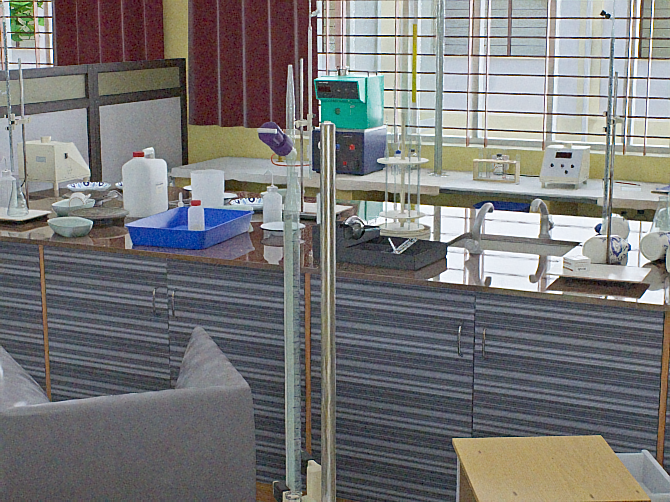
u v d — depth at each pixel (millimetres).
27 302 4568
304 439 4126
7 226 4717
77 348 4501
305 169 7489
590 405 3643
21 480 3112
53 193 5562
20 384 3324
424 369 3871
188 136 8289
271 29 7687
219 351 3601
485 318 3743
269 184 8073
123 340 4396
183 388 3247
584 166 6704
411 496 3980
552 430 3713
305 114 7708
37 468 3118
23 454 3101
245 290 4119
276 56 7715
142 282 4309
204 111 8074
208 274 4175
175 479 3241
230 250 4242
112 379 4453
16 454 3097
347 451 4058
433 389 3870
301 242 4386
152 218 4516
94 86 7195
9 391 3228
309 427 4108
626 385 3581
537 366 3696
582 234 4534
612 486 2949
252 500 3334
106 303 4399
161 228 4263
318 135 7252
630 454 3222
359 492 4067
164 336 4310
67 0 8425
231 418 3264
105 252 4358
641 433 3588
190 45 8022
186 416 3222
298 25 7601
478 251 4185
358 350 3966
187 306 4240
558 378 3673
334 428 964
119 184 5665
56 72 6862
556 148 6747
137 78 7630
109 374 4455
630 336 3548
